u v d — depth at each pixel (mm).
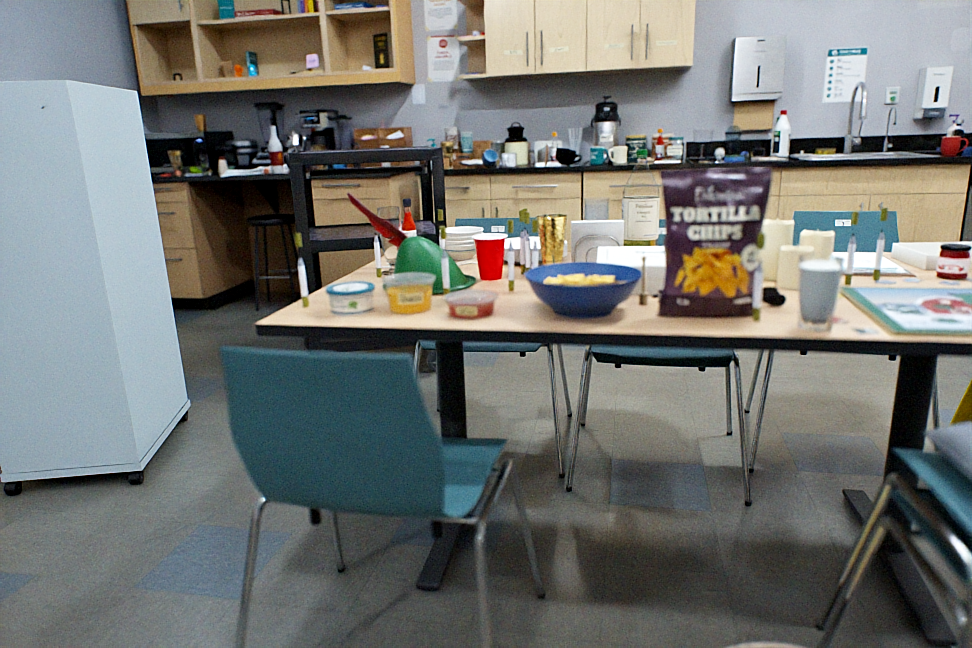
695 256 1374
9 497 2319
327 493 1225
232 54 4804
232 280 4964
